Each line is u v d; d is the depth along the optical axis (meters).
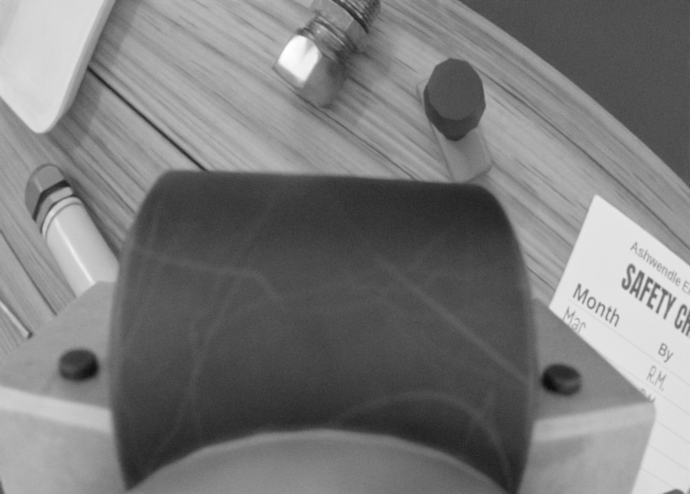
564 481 0.053
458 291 0.050
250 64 0.266
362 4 0.223
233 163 0.268
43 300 0.309
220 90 0.270
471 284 0.051
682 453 0.203
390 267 0.051
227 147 0.269
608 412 0.053
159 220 0.051
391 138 0.247
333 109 0.254
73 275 0.254
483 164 0.220
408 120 0.245
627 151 0.217
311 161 0.257
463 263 0.052
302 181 0.060
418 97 0.240
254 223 0.052
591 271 0.219
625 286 0.214
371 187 0.060
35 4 0.313
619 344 0.214
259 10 0.265
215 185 0.058
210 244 0.050
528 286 0.051
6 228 0.321
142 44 0.285
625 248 0.214
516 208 0.232
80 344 0.060
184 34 0.277
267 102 0.263
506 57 0.233
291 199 0.056
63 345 0.059
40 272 0.309
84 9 0.296
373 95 0.249
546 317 0.084
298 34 0.223
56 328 0.064
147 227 0.050
